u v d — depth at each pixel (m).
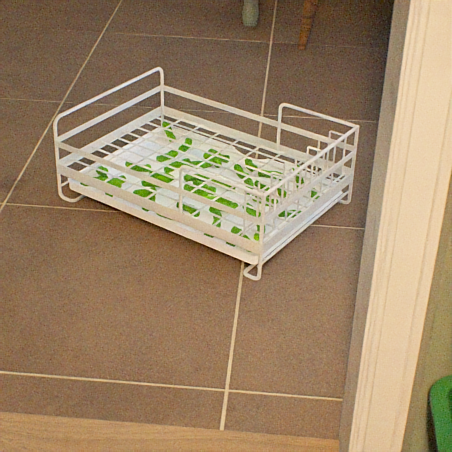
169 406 1.234
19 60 2.250
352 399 1.038
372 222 0.952
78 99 2.066
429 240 0.878
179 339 1.355
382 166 0.893
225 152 1.815
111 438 1.177
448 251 0.834
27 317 1.389
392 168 0.849
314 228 1.628
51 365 1.298
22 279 1.472
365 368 0.977
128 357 1.317
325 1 2.701
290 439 1.184
